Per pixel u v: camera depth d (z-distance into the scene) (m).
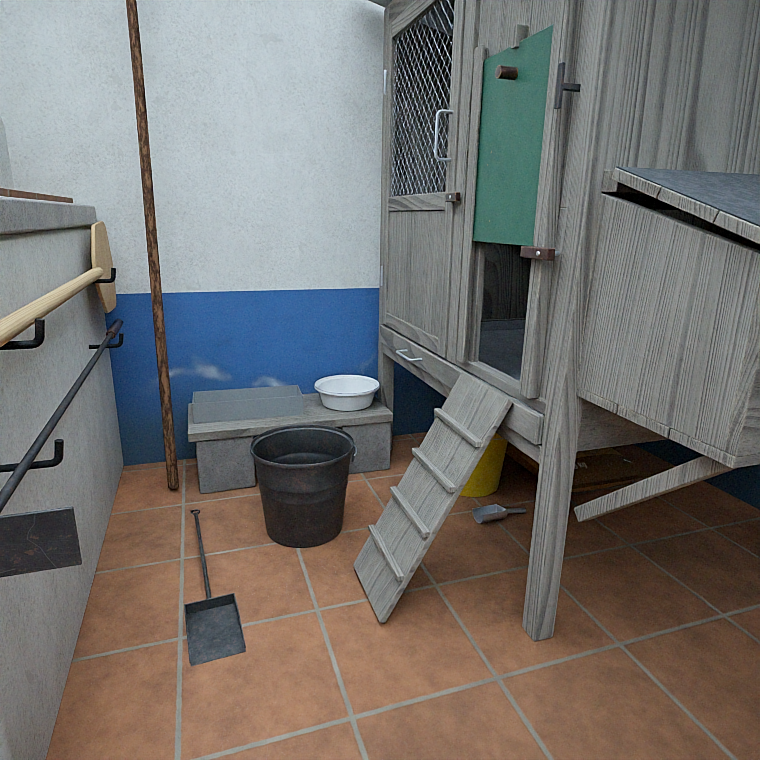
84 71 1.626
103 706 1.012
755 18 0.940
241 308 1.957
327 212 1.961
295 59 1.795
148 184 1.633
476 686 1.070
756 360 0.694
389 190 1.822
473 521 1.655
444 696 1.046
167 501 1.739
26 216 0.992
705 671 1.116
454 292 1.423
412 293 1.700
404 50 1.789
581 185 0.934
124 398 1.914
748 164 1.021
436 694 1.050
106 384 1.740
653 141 0.943
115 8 1.608
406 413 2.288
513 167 1.112
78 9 1.582
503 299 2.159
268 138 1.834
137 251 1.801
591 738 0.967
